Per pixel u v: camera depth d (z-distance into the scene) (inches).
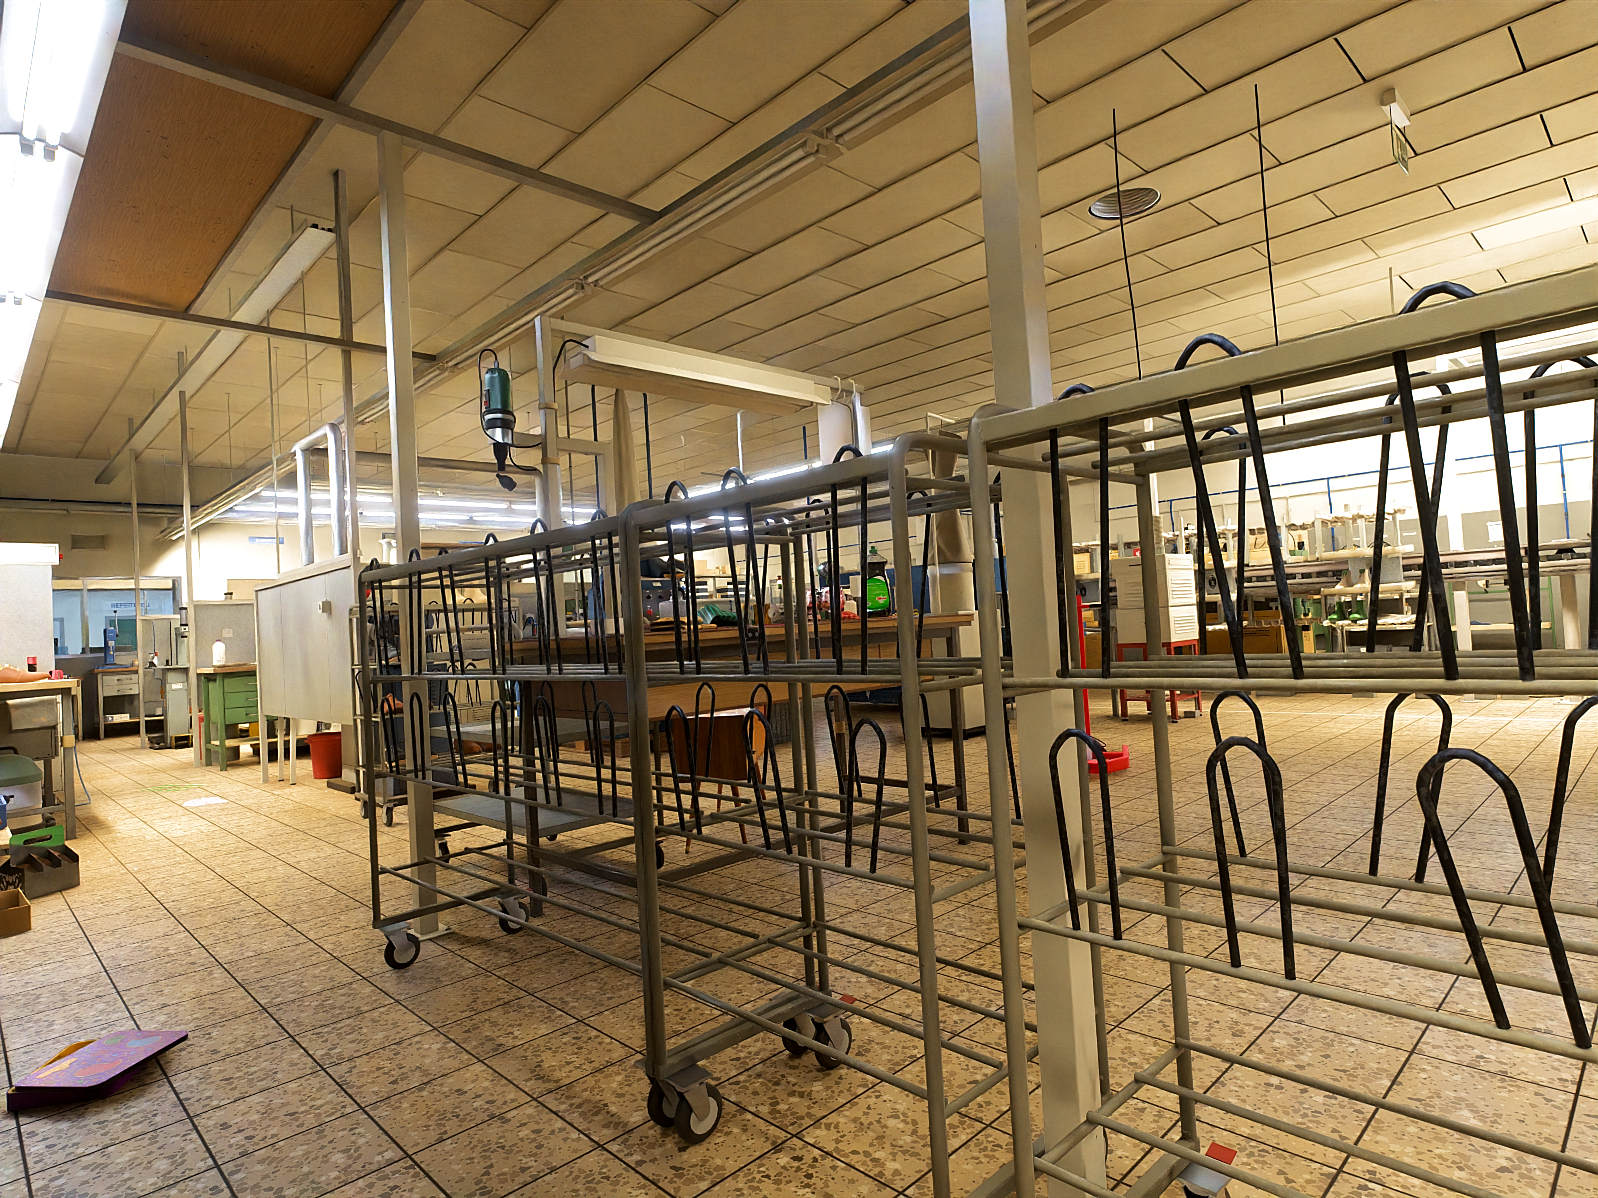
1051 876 47.81
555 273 260.81
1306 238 267.73
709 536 68.81
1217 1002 80.56
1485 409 39.50
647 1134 64.82
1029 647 48.45
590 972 96.70
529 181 129.66
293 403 379.77
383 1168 62.55
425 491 382.47
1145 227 253.18
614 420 288.15
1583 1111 60.85
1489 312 26.91
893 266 270.40
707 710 108.54
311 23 98.31
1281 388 31.91
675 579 61.55
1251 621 324.15
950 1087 68.79
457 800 149.80
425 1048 80.80
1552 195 247.97
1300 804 154.35
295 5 95.44
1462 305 27.39
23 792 187.39
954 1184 57.06
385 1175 61.70
